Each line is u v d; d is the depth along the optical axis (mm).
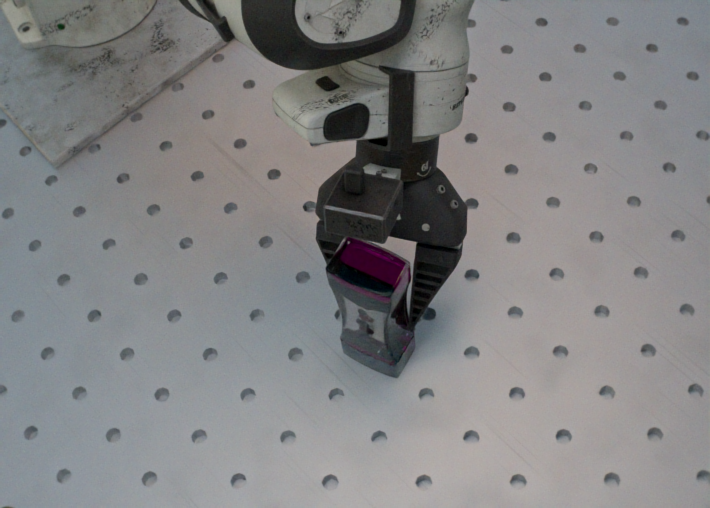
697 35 958
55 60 990
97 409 804
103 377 818
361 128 651
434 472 755
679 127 902
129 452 782
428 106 656
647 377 780
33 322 850
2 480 777
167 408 800
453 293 833
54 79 977
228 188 906
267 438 780
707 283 818
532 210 868
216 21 604
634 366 786
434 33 636
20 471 780
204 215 893
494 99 934
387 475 757
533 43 967
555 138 910
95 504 762
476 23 986
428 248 729
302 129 643
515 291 829
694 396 781
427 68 642
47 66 987
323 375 804
